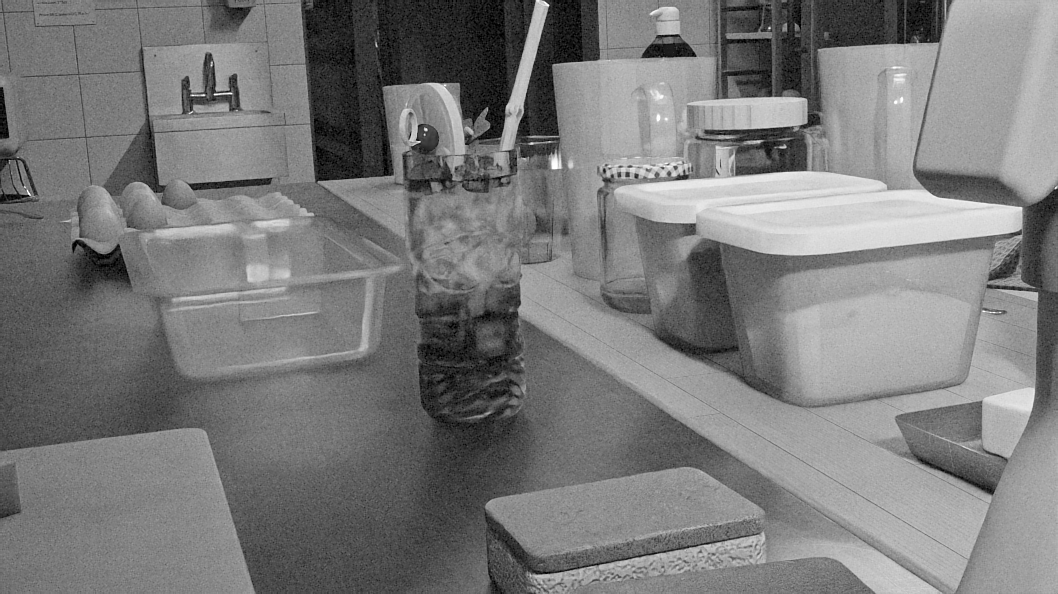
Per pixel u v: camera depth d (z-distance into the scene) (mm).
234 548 535
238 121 4110
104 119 4320
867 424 711
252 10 4398
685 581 441
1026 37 213
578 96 6032
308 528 596
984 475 598
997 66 217
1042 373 246
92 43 4271
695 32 4870
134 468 644
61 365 932
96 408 815
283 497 638
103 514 582
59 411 812
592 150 4918
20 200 3576
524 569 483
